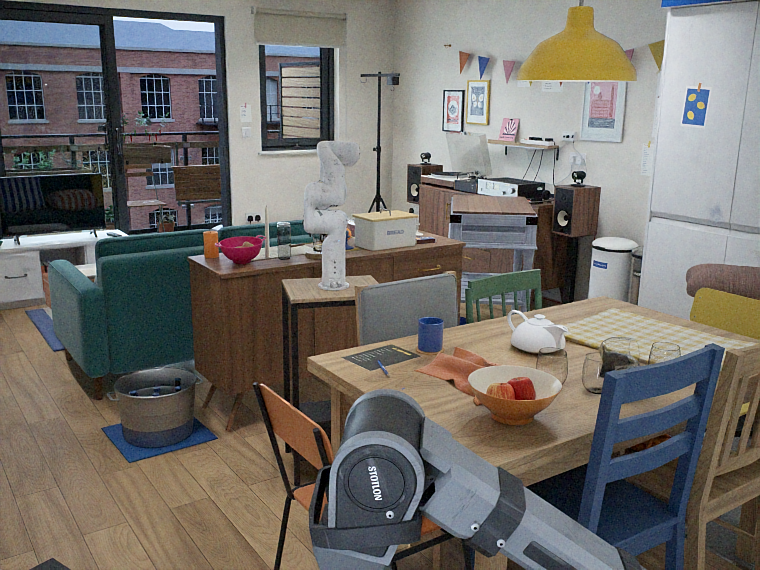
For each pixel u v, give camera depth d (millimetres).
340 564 507
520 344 2400
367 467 476
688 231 4076
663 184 4168
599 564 504
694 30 3900
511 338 2452
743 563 2591
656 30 4822
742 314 2887
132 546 2640
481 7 6126
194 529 2745
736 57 3733
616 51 2046
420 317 2688
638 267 4707
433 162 6910
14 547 2630
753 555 2590
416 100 7004
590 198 5105
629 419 1783
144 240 3952
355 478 478
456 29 6413
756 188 3733
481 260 5806
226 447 3372
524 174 5961
